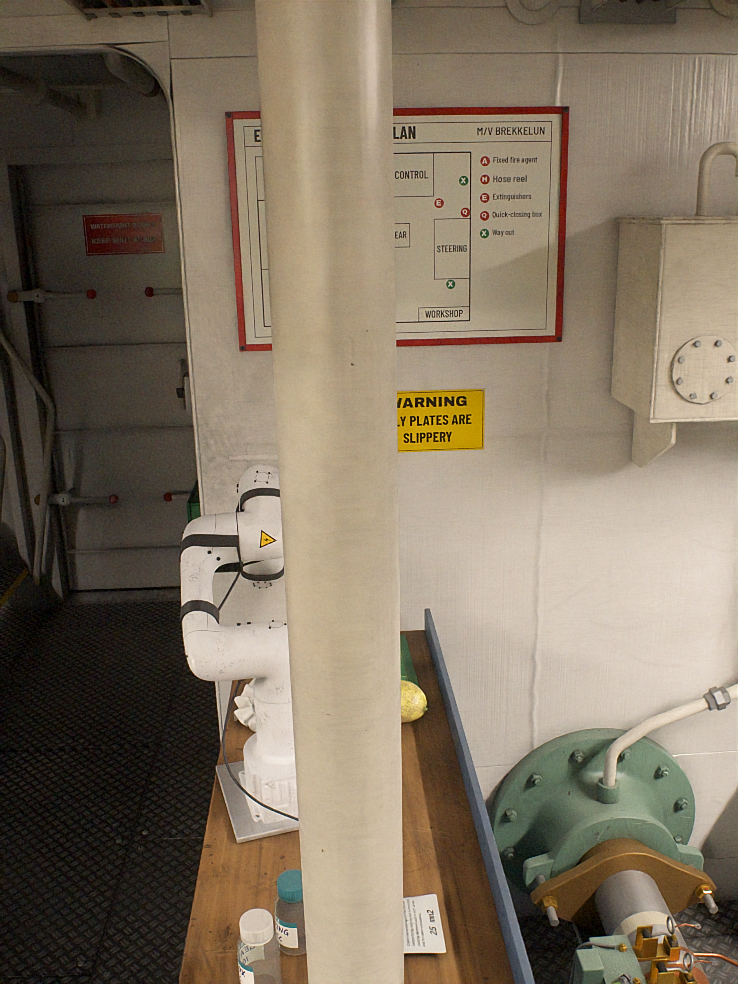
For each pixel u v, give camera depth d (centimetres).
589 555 194.9
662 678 205.1
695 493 191.9
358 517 64.1
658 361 158.3
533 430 185.7
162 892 234.9
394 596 68.4
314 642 67.4
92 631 386.7
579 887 187.8
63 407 400.5
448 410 183.3
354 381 61.2
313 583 65.8
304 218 58.0
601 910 184.2
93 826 261.3
